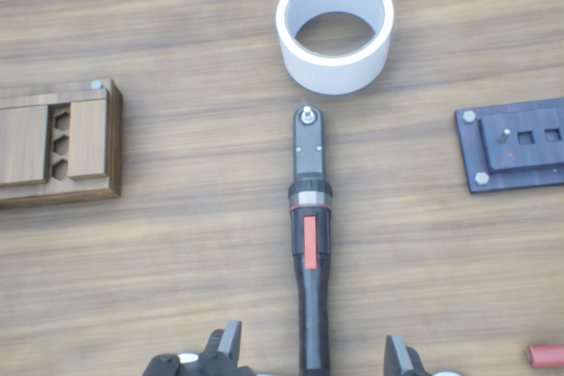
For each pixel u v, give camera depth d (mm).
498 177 501
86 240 522
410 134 530
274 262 501
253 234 511
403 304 480
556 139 502
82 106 523
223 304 492
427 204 507
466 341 466
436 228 499
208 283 499
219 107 556
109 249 518
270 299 490
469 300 476
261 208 518
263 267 500
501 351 462
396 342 280
